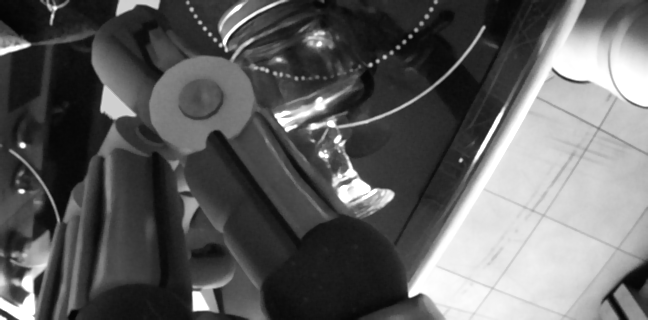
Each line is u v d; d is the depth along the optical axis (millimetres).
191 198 75
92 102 351
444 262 1405
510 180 1266
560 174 1234
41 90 355
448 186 328
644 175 1191
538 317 1435
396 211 345
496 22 281
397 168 331
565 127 1181
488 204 1306
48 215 408
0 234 434
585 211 1264
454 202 334
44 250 429
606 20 466
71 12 324
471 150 315
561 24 354
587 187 1235
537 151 1221
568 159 1214
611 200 1237
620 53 437
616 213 1249
